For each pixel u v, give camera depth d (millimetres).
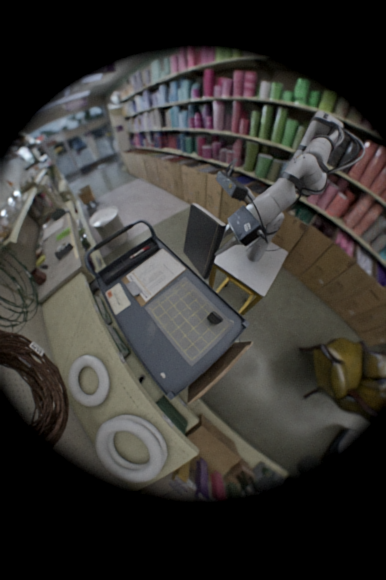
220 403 1042
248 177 1843
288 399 1002
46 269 772
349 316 1280
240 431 880
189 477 449
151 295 699
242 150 1638
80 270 799
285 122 951
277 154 1449
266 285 702
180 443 364
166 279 747
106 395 437
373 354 686
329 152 228
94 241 1983
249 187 1644
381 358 599
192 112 1602
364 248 1124
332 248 1125
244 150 1635
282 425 865
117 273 733
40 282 688
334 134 220
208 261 440
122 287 727
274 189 283
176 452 340
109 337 609
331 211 1170
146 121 2206
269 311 1515
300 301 1562
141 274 764
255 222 319
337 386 576
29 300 567
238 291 1656
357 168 713
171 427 405
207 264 449
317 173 224
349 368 729
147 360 541
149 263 803
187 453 339
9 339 185
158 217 2420
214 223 366
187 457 328
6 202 581
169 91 1514
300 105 676
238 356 585
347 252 1093
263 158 1362
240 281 728
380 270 952
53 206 1170
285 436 794
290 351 1264
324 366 825
